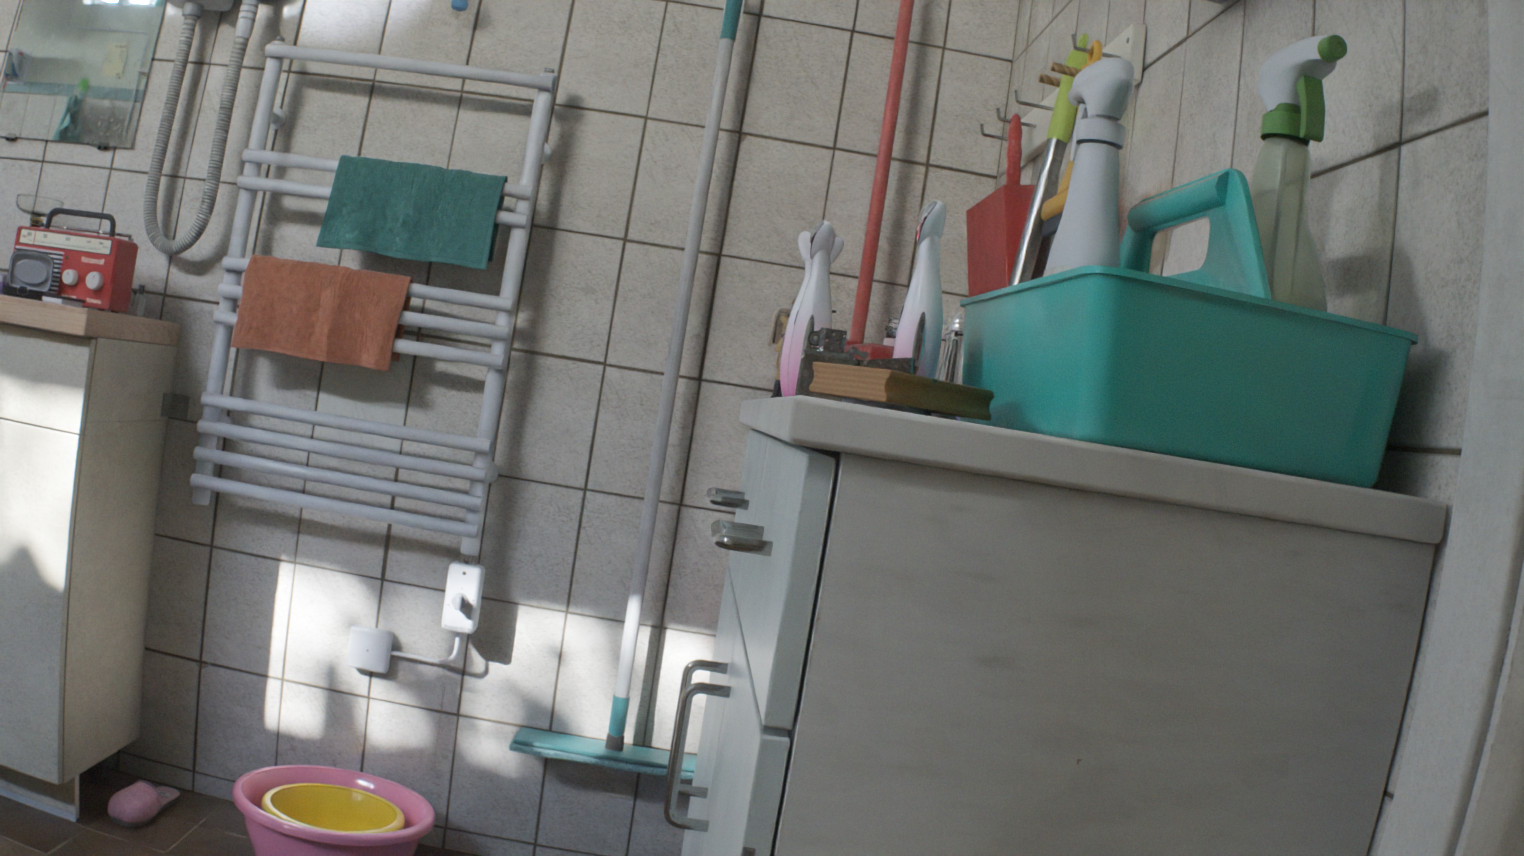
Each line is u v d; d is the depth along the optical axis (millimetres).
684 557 2116
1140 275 676
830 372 799
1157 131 1322
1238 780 674
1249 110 1068
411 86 2090
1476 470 628
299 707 2093
